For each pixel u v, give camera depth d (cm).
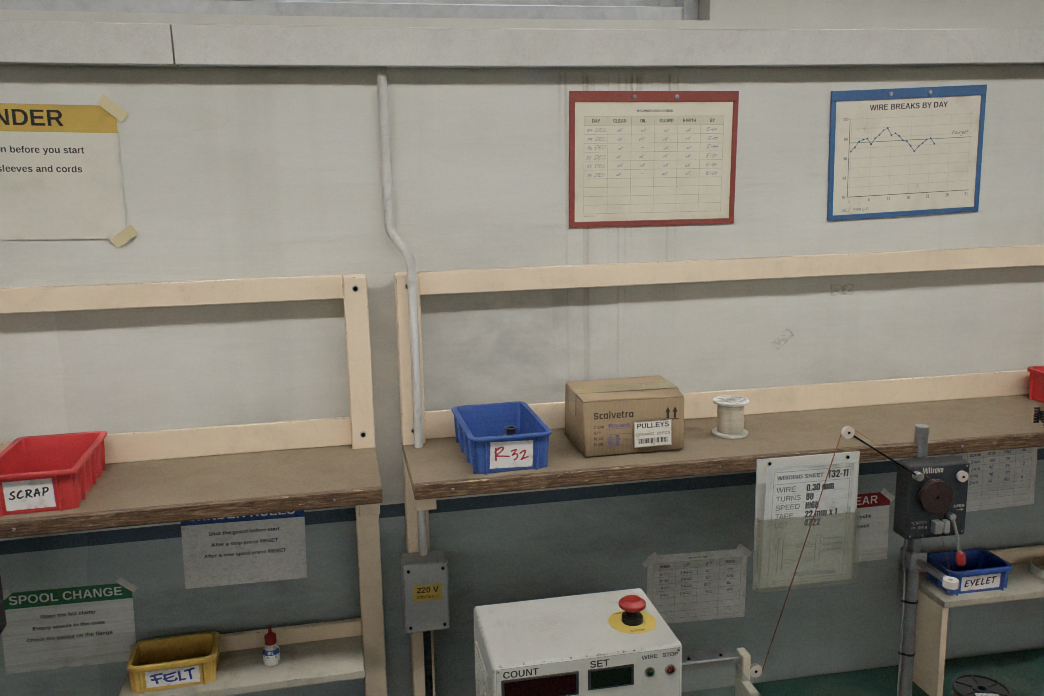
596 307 172.4
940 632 183.6
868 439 162.7
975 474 195.6
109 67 148.7
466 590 178.3
